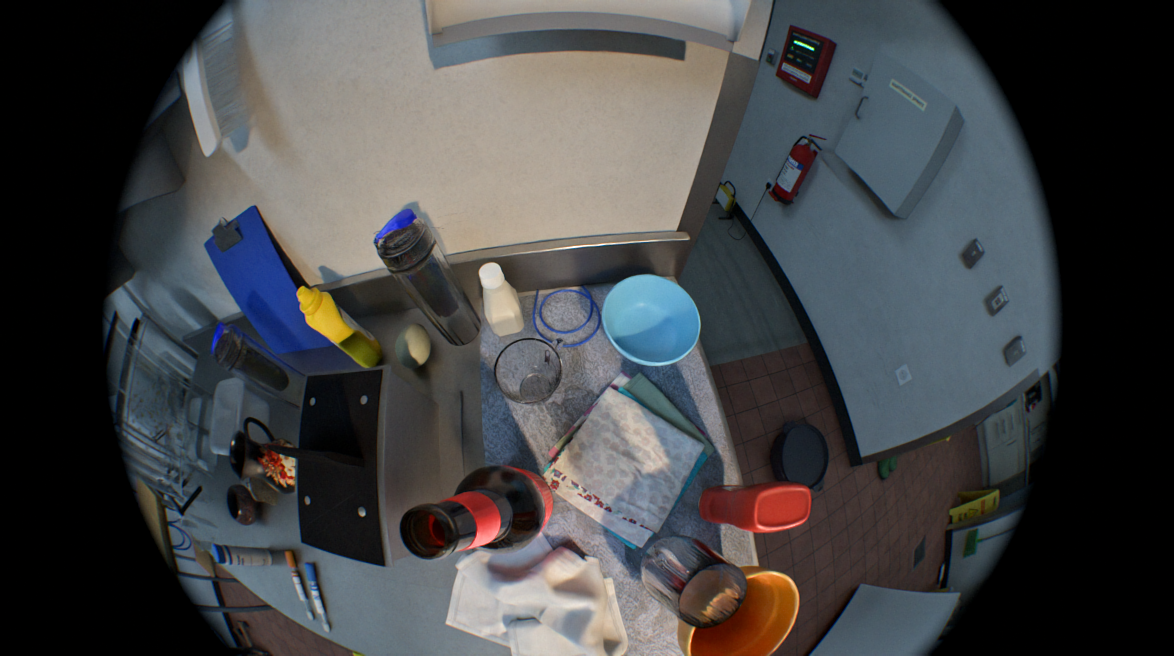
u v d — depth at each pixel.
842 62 0.640
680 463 0.351
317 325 0.301
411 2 0.122
